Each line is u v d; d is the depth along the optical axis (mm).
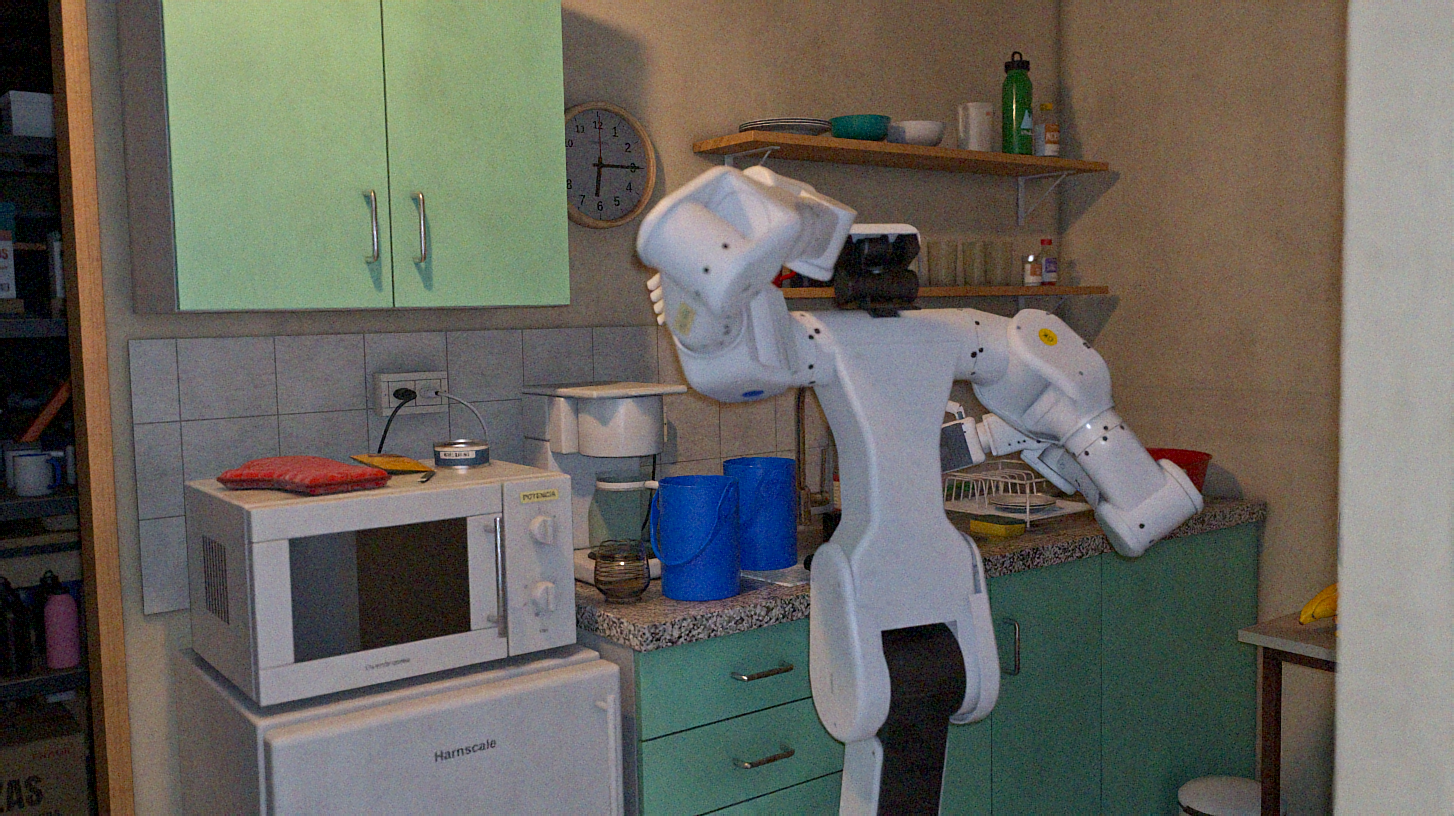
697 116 2506
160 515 1923
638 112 2421
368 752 1566
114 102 1864
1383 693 940
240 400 1986
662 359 2472
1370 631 945
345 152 1776
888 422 1638
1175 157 2928
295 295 1744
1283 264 2730
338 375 2080
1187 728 2681
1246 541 2786
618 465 2232
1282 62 2703
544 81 1961
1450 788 905
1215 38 2827
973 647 1660
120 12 1830
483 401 2242
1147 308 3015
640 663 1815
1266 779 2280
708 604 1916
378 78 1800
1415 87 894
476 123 1895
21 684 2888
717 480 2043
